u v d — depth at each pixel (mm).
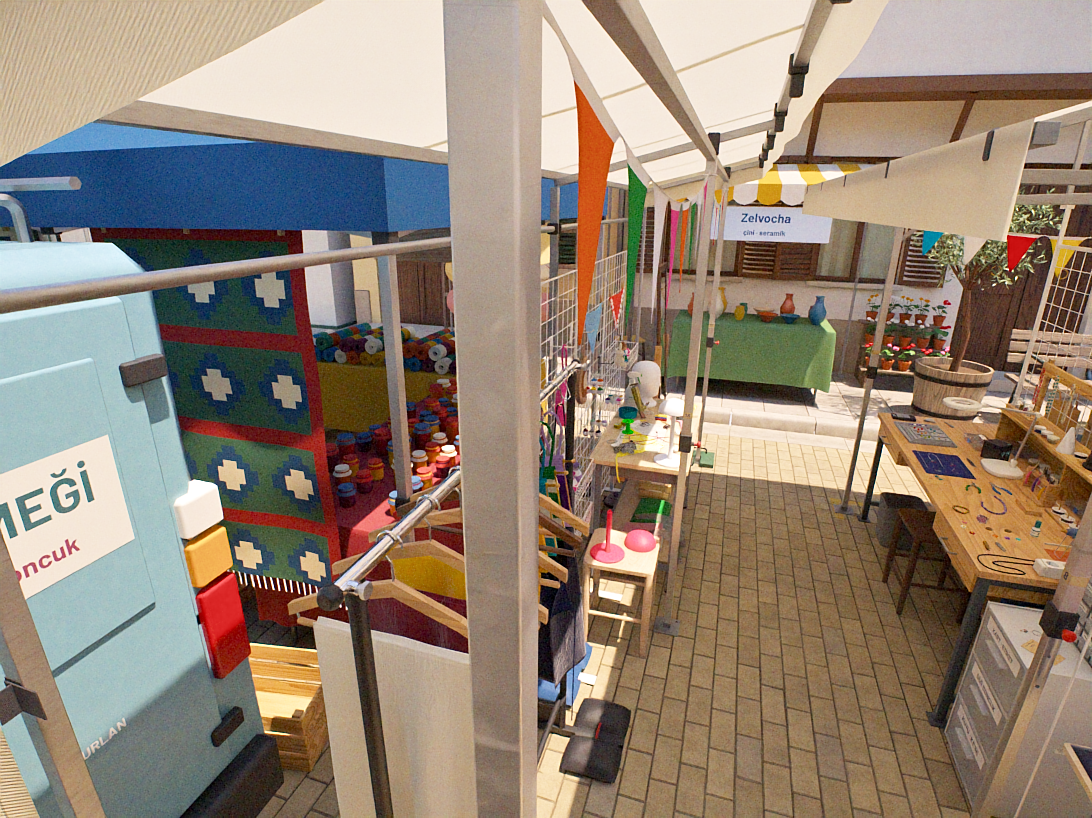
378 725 872
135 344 1217
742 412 5535
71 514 1097
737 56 1194
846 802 2018
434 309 8525
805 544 3599
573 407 1827
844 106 6109
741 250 6872
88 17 345
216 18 320
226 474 2254
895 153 6098
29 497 1023
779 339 5585
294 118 950
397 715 968
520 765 427
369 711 856
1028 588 2060
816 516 3934
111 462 1164
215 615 1471
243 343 2036
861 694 2479
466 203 304
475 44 277
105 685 1206
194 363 2128
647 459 2973
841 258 6755
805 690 2504
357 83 852
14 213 1219
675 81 853
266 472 2204
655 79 760
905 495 3630
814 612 2998
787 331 5545
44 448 1040
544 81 1026
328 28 658
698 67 1194
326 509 2173
